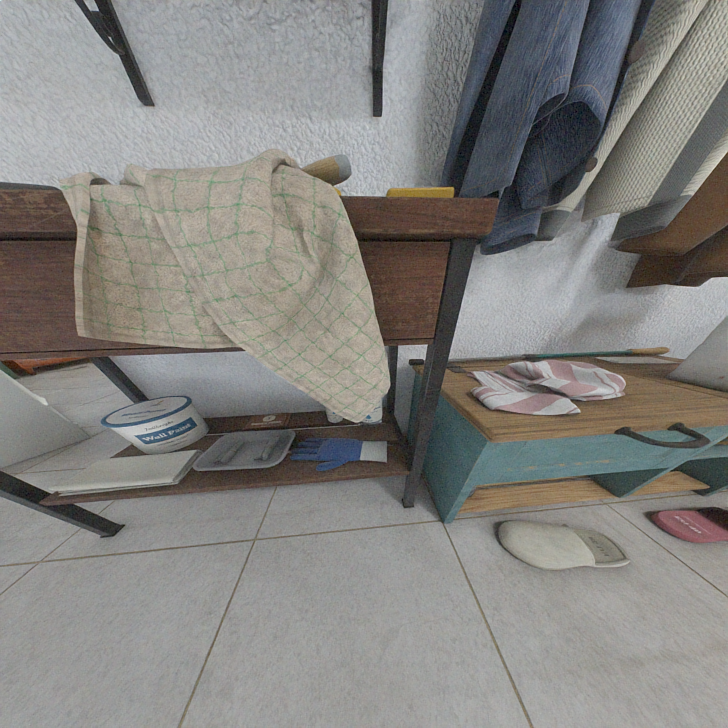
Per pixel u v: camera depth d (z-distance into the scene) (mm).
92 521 468
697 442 255
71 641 343
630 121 306
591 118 273
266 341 207
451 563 436
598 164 325
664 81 273
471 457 353
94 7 262
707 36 245
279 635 345
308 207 149
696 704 278
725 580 400
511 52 237
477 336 606
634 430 291
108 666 318
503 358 609
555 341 643
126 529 519
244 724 271
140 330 179
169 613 373
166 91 304
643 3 224
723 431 358
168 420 489
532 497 535
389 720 272
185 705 285
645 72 266
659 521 494
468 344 620
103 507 579
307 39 288
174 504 583
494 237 392
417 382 625
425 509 553
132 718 277
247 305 165
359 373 218
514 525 473
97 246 153
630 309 597
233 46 287
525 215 358
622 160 323
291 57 296
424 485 627
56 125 314
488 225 176
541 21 210
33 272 177
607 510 539
